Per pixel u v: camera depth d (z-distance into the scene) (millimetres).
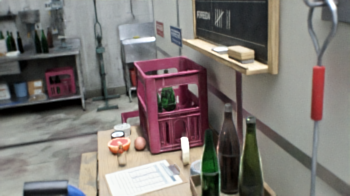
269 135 1135
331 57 784
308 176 937
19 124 4719
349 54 726
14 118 4988
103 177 1444
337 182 816
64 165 3430
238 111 1378
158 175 1416
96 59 5594
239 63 1089
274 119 1089
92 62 5592
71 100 5663
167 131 1674
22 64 4894
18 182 3173
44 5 4808
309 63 870
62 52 4760
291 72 958
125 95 5701
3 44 5000
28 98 5084
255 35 1111
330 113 812
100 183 1399
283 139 1046
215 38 1494
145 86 1522
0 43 4923
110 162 1571
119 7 5470
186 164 1497
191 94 1852
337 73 771
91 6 5371
